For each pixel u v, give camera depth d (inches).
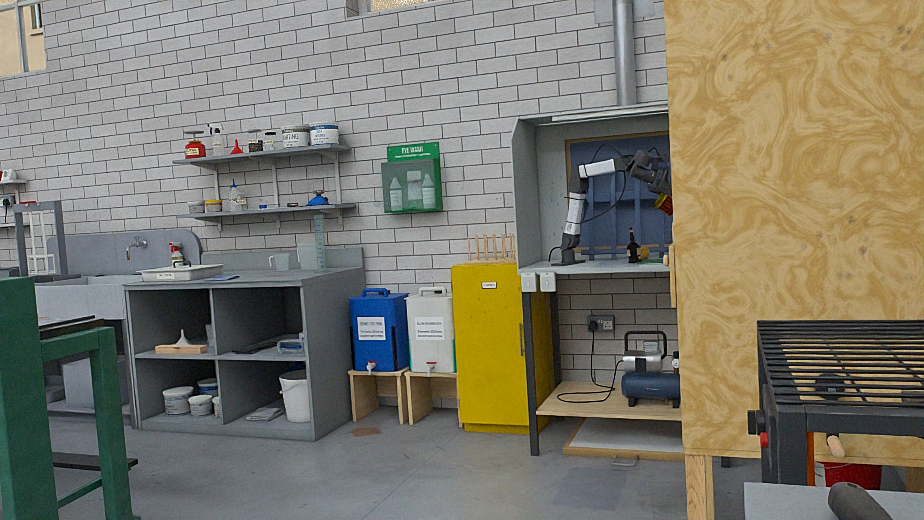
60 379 206.11
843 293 69.67
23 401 94.25
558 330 154.75
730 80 71.58
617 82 148.17
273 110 181.42
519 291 144.20
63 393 189.36
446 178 166.89
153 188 196.64
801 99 69.53
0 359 91.47
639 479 120.81
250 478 132.67
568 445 136.03
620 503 111.74
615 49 147.89
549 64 156.44
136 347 167.94
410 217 170.85
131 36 194.96
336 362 161.34
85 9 199.73
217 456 146.39
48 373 209.92
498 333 146.47
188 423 163.64
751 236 72.12
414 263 171.49
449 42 163.88
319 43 175.35
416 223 170.45
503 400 147.31
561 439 143.82
